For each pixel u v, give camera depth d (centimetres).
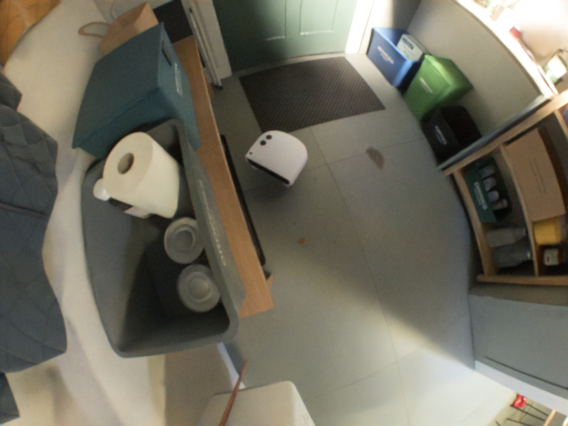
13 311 6.9
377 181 105.4
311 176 105.5
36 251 14.5
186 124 46.1
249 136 109.1
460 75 73.9
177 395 43.0
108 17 36.3
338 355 91.9
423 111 103.0
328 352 92.2
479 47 53.6
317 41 107.5
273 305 51.2
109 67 31.8
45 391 8.9
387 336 93.0
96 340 27.7
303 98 112.9
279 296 96.7
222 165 56.7
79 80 32.5
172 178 33.8
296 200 103.6
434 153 108.8
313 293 96.9
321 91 114.0
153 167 27.6
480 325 82.5
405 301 95.8
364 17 86.6
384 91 115.9
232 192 55.5
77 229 33.1
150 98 31.0
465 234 101.2
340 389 88.5
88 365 22.1
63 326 15.0
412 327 93.5
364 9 79.4
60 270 24.9
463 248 99.9
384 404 85.8
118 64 31.6
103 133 31.3
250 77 116.0
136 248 48.4
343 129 110.1
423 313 94.5
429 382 87.0
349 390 88.3
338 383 89.2
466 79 73.7
